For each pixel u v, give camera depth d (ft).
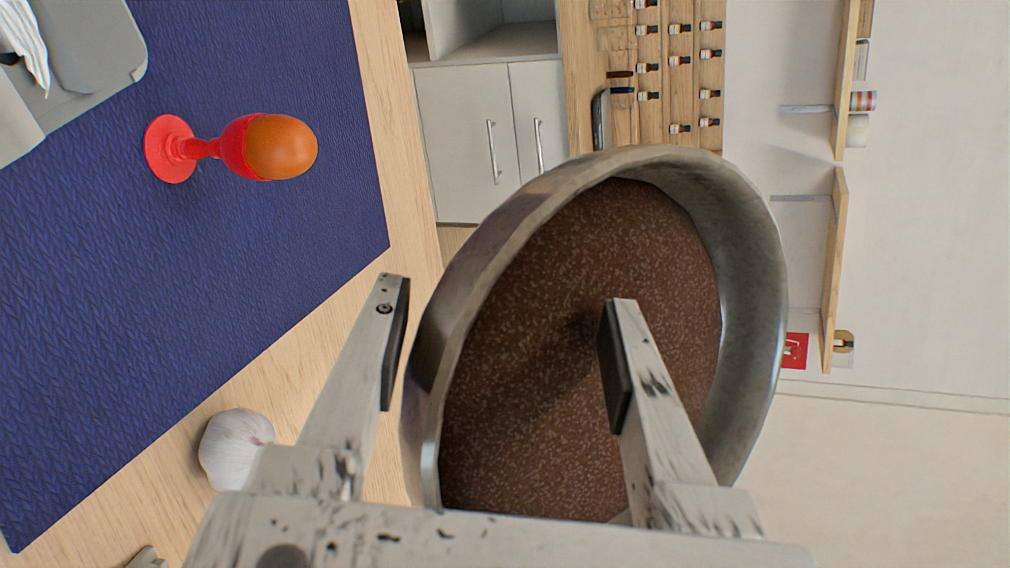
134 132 1.231
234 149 1.188
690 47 6.626
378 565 0.285
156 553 1.304
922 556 8.629
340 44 1.822
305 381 1.763
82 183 1.141
